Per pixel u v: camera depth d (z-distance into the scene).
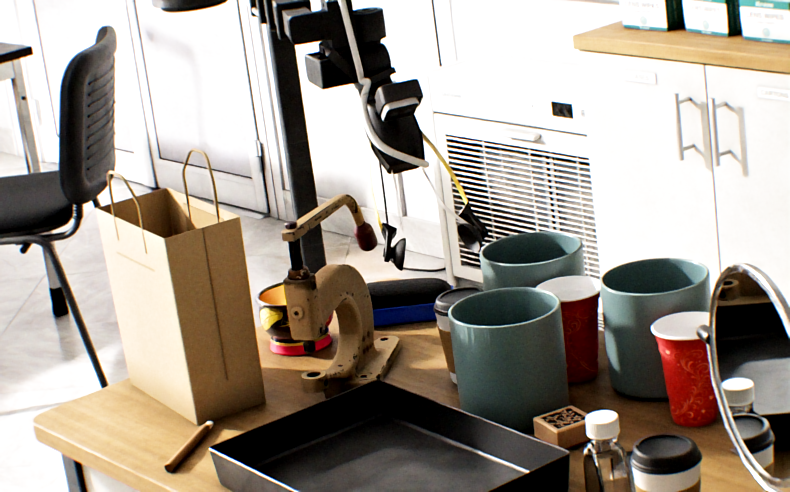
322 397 2.180
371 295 2.379
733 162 3.513
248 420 2.140
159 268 2.103
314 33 2.237
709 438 1.928
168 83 5.861
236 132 5.637
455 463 1.944
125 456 2.083
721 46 3.474
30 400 4.380
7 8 6.551
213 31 5.572
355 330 2.197
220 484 1.978
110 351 4.641
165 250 2.073
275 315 2.305
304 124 2.826
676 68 3.556
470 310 2.069
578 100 4.109
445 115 4.491
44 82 6.489
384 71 2.268
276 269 5.110
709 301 2.036
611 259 3.861
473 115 4.405
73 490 2.245
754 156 3.466
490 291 2.076
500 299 2.080
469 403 2.018
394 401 2.073
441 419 2.006
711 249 3.627
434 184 4.965
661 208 3.702
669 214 3.689
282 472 1.978
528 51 4.521
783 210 3.449
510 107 4.293
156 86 5.924
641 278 2.116
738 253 3.573
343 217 5.310
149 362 2.220
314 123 5.311
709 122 3.535
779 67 3.340
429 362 2.244
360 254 5.142
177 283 2.088
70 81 4.068
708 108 3.527
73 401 2.268
